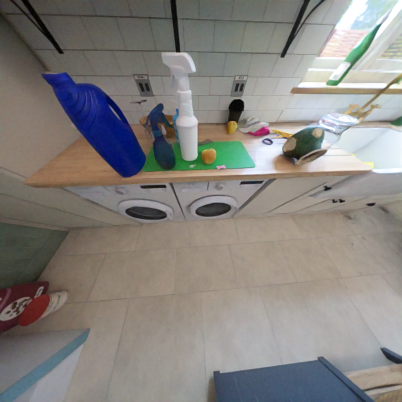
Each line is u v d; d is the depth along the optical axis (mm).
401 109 708
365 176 472
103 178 389
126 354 665
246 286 869
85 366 637
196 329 729
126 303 803
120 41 416
